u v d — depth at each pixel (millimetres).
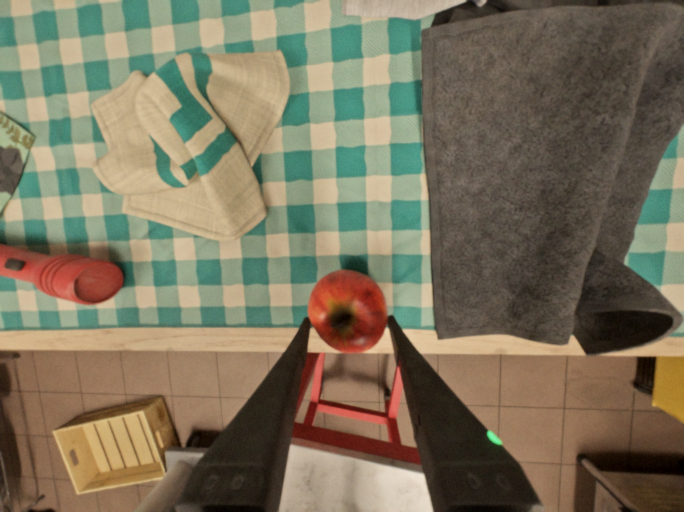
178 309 235
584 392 1069
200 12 204
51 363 1348
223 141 178
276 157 210
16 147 231
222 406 1264
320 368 965
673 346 194
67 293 194
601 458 1090
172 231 228
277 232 217
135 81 205
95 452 1372
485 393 1114
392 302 212
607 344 173
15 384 1389
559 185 161
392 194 204
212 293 229
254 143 210
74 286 198
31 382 1376
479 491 82
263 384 128
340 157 205
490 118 176
